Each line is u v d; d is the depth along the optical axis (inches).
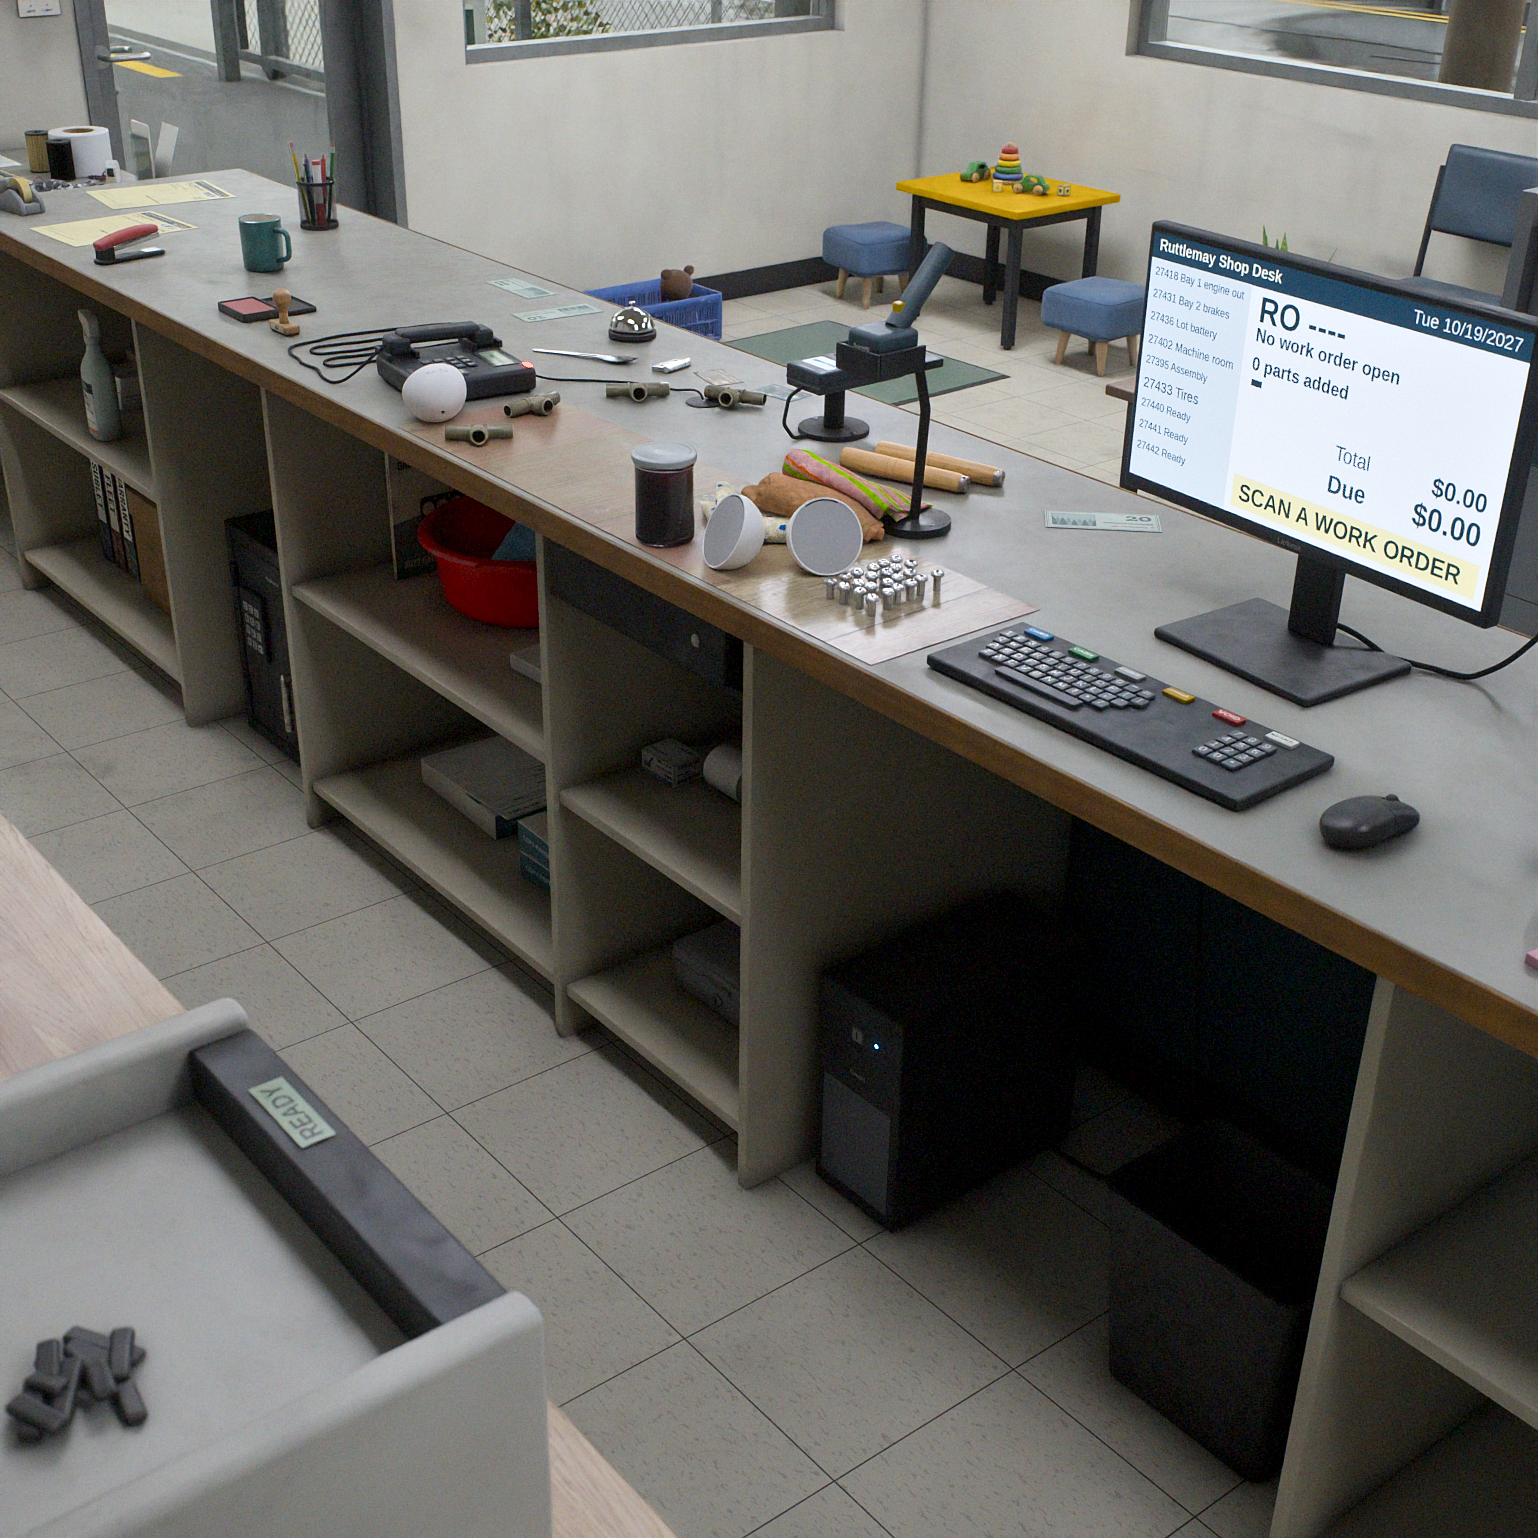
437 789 146.48
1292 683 87.63
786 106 283.52
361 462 140.52
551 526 107.24
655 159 273.12
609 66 263.06
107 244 153.62
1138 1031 120.25
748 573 99.37
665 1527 47.19
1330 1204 95.31
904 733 106.81
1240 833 76.57
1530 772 81.40
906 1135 107.17
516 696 125.01
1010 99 284.79
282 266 153.43
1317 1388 81.15
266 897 141.06
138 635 171.45
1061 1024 112.50
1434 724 85.25
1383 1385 85.45
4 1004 66.03
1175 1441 97.16
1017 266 263.05
